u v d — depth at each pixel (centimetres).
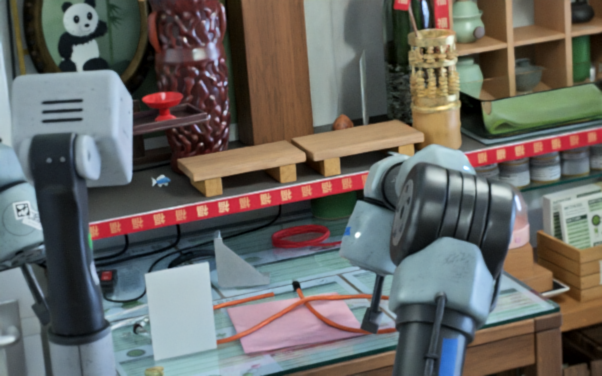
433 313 142.6
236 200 223.9
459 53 248.7
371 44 258.5
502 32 252.5
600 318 244.4
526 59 261.3
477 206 145.3
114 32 238.7
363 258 182.6
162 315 201.0
